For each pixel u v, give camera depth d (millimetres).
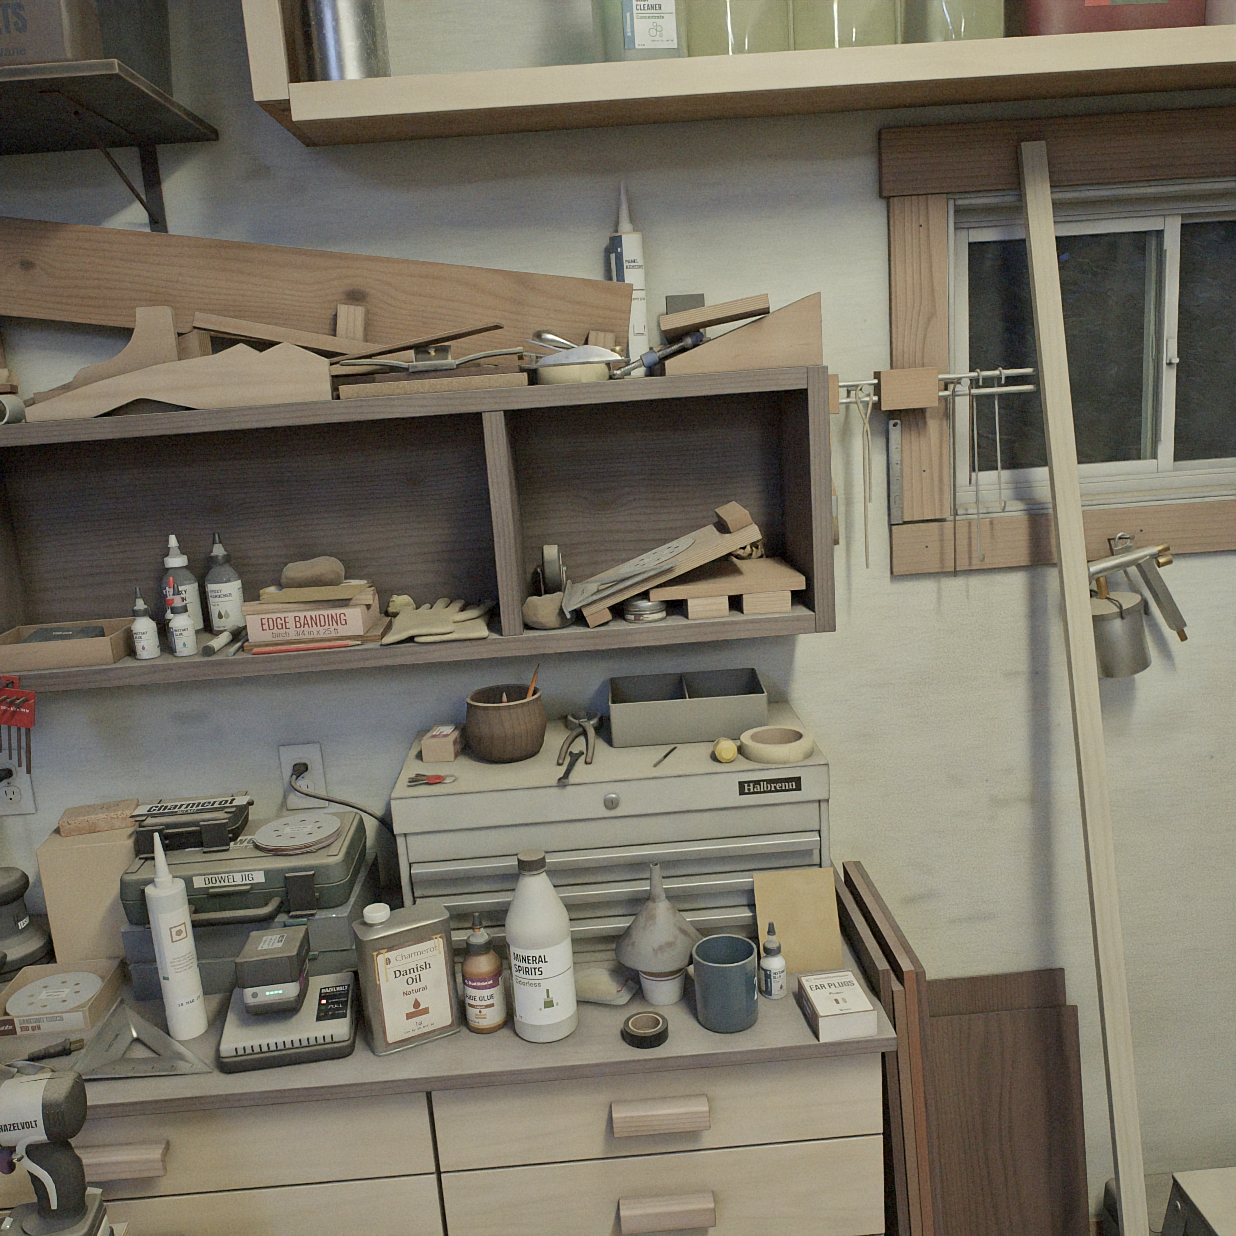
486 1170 1502
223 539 1853
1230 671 1977
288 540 1858
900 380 1766
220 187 1746
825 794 1638
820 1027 1442
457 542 1870
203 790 1948
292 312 1706
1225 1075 2147
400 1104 1475
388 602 1886
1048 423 1740
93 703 1908
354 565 1871
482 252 1782
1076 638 1737
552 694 1937
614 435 1844
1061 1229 2092
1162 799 2023
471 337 1725
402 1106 1476
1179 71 1637
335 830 1725
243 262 1687
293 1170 1489
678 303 1766
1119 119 1758
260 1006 1466
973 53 1469
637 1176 1511
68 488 1826
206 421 1576
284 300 1702
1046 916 2062
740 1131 1503
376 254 1776
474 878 1649
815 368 1594
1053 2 1490
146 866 1677
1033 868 2041
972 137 1755
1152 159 1772
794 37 1734
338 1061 1480
